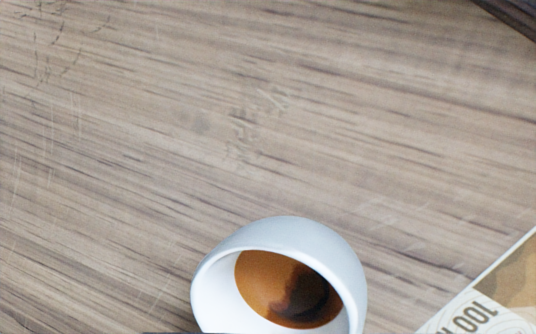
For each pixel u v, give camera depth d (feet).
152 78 1.056
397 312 1.003
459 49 0.788
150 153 1.130
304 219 0.938
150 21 1.009
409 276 0.964
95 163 1.215
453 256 0.912
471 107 0.810
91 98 1.147
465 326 0.949
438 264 0.930
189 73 1.013
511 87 0.776
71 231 1.342
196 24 0.968
